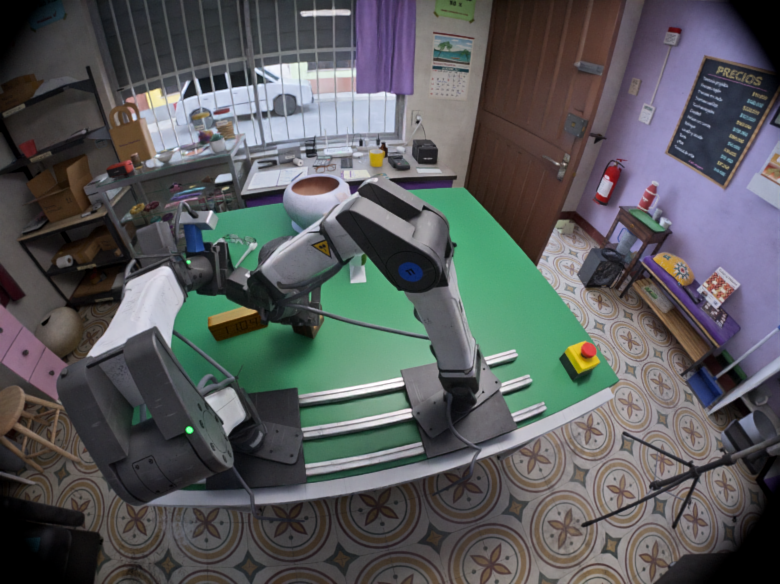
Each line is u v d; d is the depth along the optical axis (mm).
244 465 437
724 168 1173
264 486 414
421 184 1617
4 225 1033
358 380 611
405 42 1443
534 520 956
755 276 1075
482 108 1817
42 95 817
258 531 915
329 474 463
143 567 686
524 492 1059
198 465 158
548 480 1086
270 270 389
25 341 950
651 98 1580
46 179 1181
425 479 1134
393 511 1027
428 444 488
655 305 1711
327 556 871
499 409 536
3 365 791
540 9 1020
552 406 558
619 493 976
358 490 446
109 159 1424
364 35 1369
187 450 156
